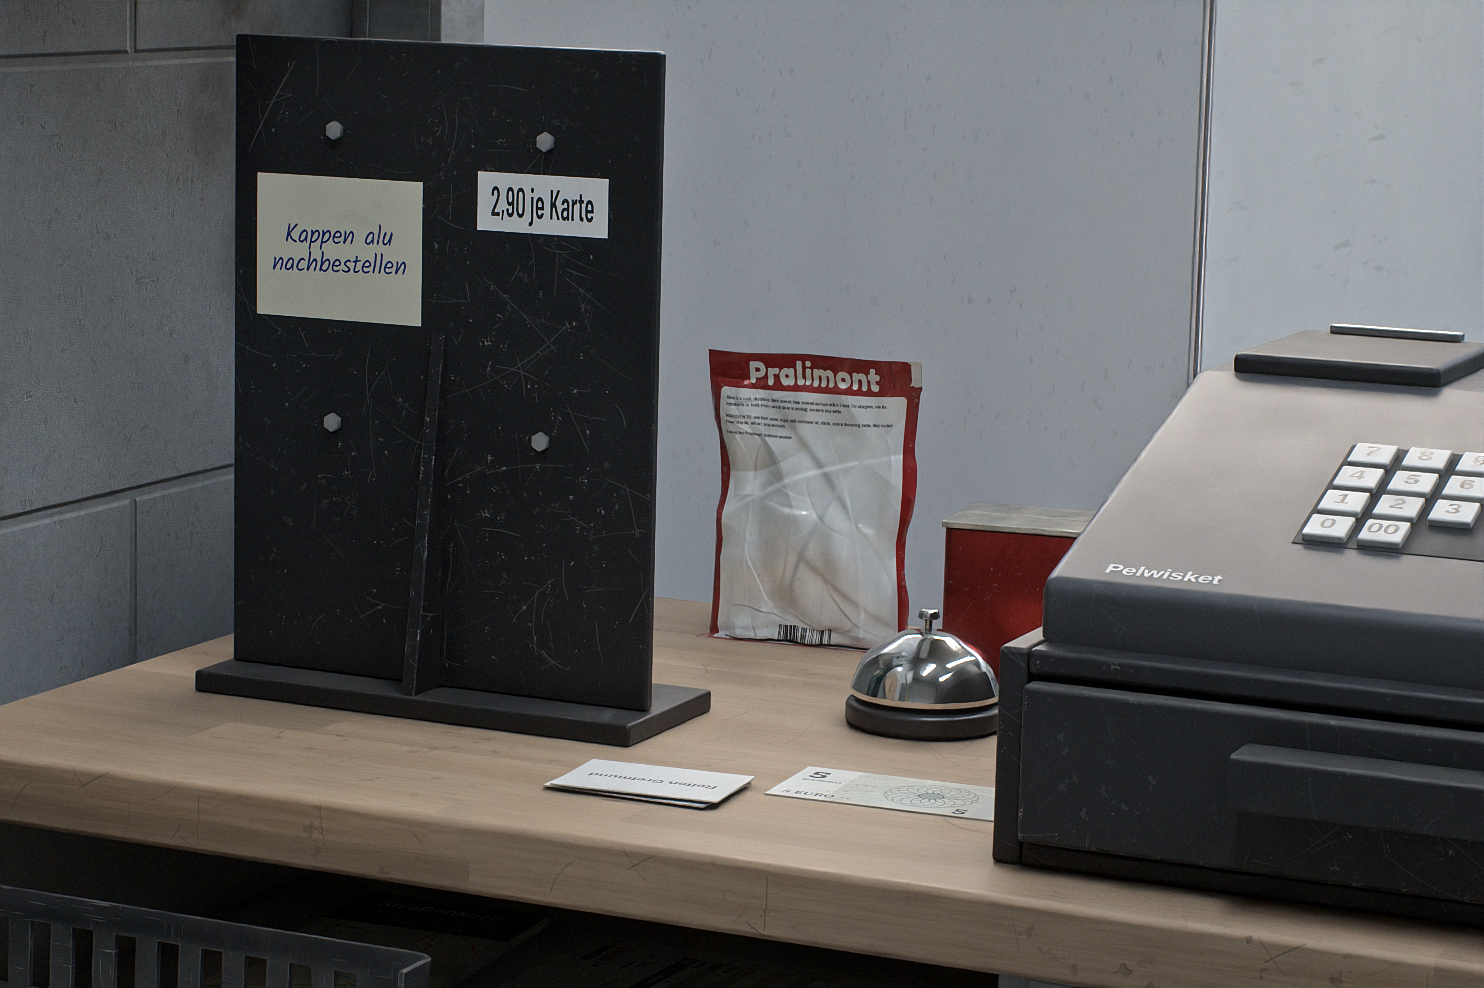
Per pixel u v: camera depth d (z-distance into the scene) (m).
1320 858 1.553
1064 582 1.620
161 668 1.995
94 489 2.048
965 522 2.002
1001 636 2.005
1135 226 2.286
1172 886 1.598
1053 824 1.602
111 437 2.059
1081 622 1.616
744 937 2.055
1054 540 1.988
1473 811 1.496
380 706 1.892
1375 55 2.653
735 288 2.404
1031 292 2.317
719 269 2.408
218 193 2.138
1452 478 1.661
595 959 1.995
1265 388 1.780
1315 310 2.547
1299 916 1.555
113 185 2.039
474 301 1.871
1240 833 1.567
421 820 1.691
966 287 2.339
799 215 2.379
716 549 2.123
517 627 1.886
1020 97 2.304
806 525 2.087
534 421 1.866
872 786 1.763
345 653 1.932
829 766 1.806
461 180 1.865
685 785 1.741
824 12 2.354
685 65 2.395
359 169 1.889
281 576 1.942
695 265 2.413
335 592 1.929
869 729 1.877
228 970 1.684
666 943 2.039
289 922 2.061
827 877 1.608
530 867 1.670
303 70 1.895
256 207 1.918
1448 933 1.535
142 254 2.071
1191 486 1.691
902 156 2.340
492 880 1.679
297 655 1.945
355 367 1.906
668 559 2.450
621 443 1.846
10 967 1.735
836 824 1.692
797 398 2.089
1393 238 2.740
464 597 1.897
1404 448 1.703
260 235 1.919
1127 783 1.585
